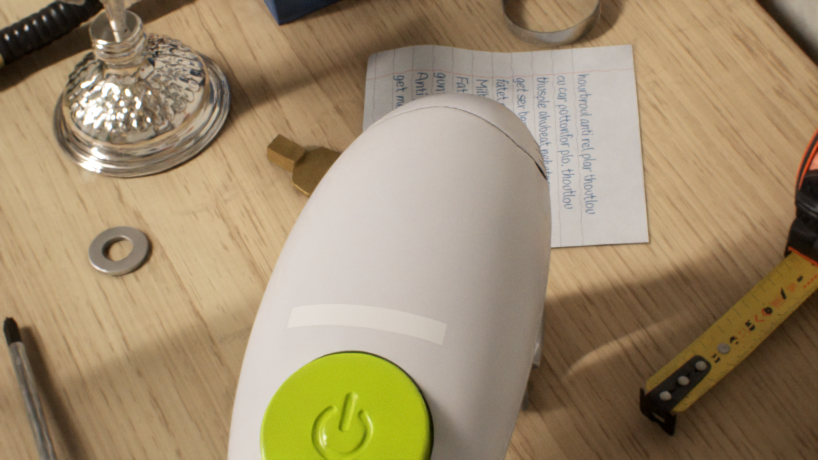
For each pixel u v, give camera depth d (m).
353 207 0.587
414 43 0.825
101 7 0.841
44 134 0.815
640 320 0.717
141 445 0.707
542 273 0.593
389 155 0.602
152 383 0.724
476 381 0.556
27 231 0.781
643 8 0.823
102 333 0.742
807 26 0.827
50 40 0.837
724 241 0.737
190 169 0.793
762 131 0.770
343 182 0.600
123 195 0.788
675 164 0.764
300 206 0.773
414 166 0.595
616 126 0.780
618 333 0.714
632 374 0.702
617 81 0.796
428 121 0.616
